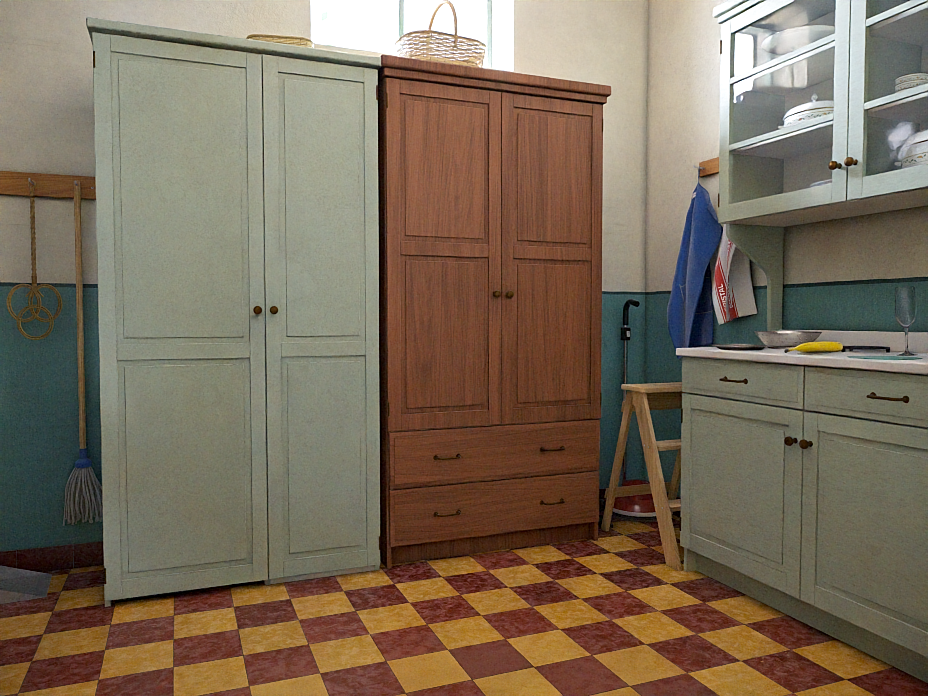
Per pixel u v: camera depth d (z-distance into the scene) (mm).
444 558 3043
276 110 2667
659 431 3817
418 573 2865
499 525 3070
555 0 3646
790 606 2450
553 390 3149
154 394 2551
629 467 3920
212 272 2608
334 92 2747
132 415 2527
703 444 2750
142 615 2462
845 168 2341
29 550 2864
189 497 2608
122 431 2522
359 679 2027
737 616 2451
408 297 2887
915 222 2478
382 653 2183
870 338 2613
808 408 2286
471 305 2990
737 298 3198
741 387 2552
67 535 2919
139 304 2522
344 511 2823
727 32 2829
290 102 2687
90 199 2904
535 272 3095
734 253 3187
